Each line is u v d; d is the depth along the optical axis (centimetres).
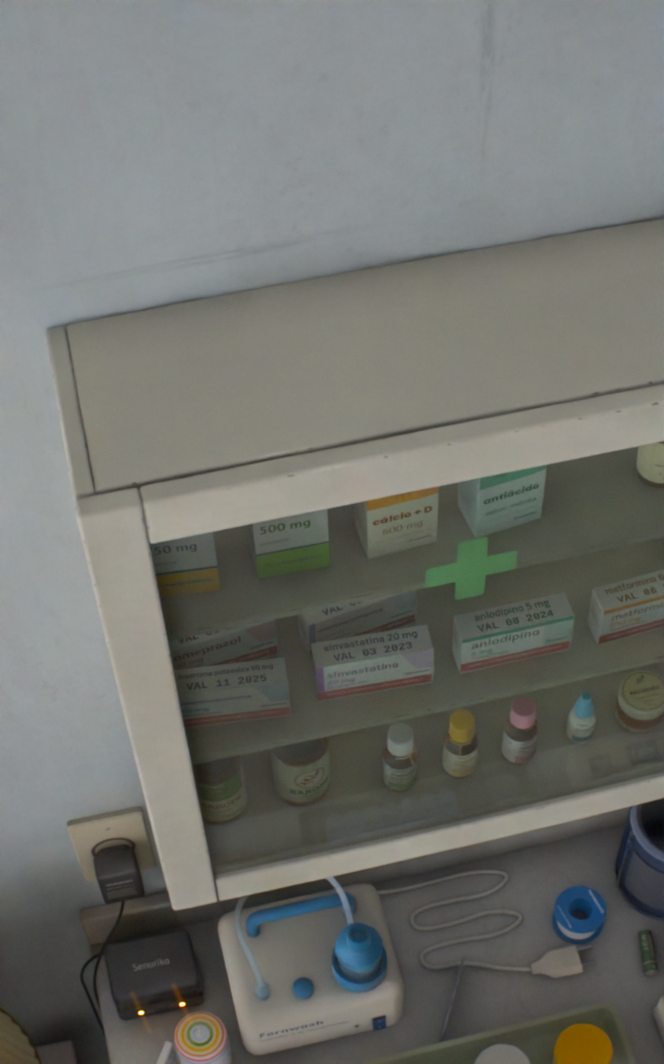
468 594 112.8
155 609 104.9
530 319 105.7
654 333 104.6
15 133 94.5
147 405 101.9
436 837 138.6
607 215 110.8
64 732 143.6
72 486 98.0
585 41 98.9
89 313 106.9
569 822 175.7
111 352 104.9
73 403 102.2
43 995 184.7
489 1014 166.2
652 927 171.7
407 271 108.9
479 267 108.9
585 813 142.0
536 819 140.5
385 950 158.5
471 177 105.5
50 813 153.7
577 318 105.6
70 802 152.9
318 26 93.7
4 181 97.0
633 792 141.1
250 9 91.8
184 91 95.1
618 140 105.8
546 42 98.3
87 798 153.1
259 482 97.8
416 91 99.1
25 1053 159.7
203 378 103.2
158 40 91.9
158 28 91.3
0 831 154.2
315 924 162.9
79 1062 202.7
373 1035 165.1
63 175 97.7
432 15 94.9
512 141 103.9
